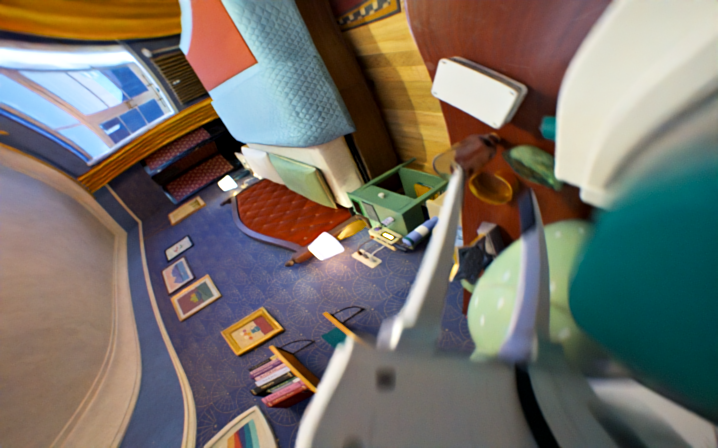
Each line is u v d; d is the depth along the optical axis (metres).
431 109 1.472
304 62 1.202
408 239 1.345
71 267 1.830
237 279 1.998
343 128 1.538
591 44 0.122
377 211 1.656
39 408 1.175
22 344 1.271
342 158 1.796
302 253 1.888
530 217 0.130
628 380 0.157
